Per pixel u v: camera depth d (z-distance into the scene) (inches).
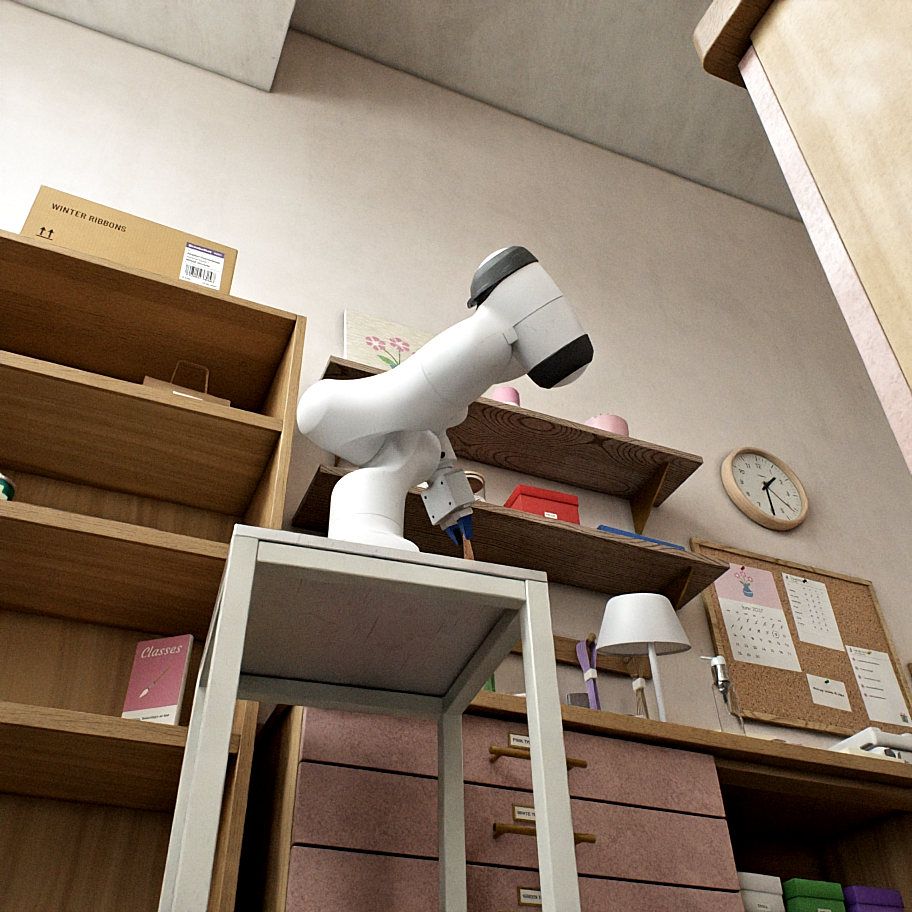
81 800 60.53
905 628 105.60
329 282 103.28
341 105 126.21
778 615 98.07
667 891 57.16
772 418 120.87
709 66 26.48
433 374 51.36
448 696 54.28
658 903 56.45
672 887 57.46
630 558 86.09
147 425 69.48
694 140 148.02
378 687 54.29
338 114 124.59
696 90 141.46
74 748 53.83
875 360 18.34
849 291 19.53
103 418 68.82
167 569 62.83
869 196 19.55
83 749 53.96
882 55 20.25
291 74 125.98
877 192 19.35
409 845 52.69
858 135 20.36
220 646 38.40
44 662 65.50
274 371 82.17
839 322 143.77
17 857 57.72
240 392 84.24
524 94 141.50
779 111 23.61
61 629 67.37
